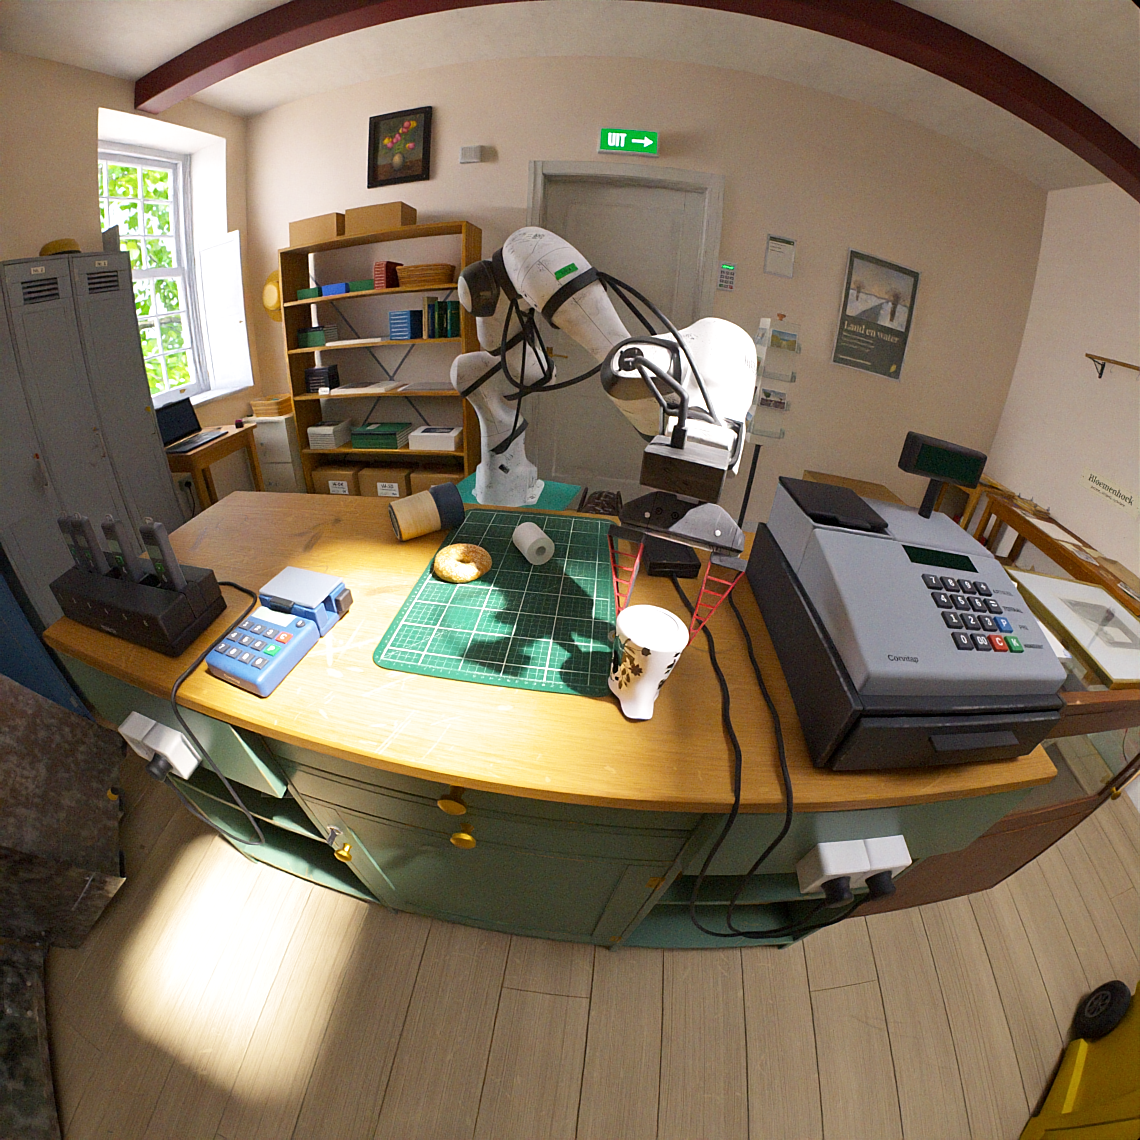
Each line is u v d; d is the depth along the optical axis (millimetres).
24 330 753
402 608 597
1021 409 1911
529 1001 778
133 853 867
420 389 2347
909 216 1629
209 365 2379
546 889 650
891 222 1680
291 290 2102
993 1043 466
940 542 489
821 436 2465
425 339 2163
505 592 643
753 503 2775
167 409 1692
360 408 2723
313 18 809
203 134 1395
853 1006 687
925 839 423
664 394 455
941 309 1873
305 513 847
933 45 629
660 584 685
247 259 2158
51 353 891
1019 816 588
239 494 934
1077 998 445
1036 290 1578
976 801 370
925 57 698
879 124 1368
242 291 2102
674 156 1729
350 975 773
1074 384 1448
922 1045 541
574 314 572
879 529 518
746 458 2623
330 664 500
